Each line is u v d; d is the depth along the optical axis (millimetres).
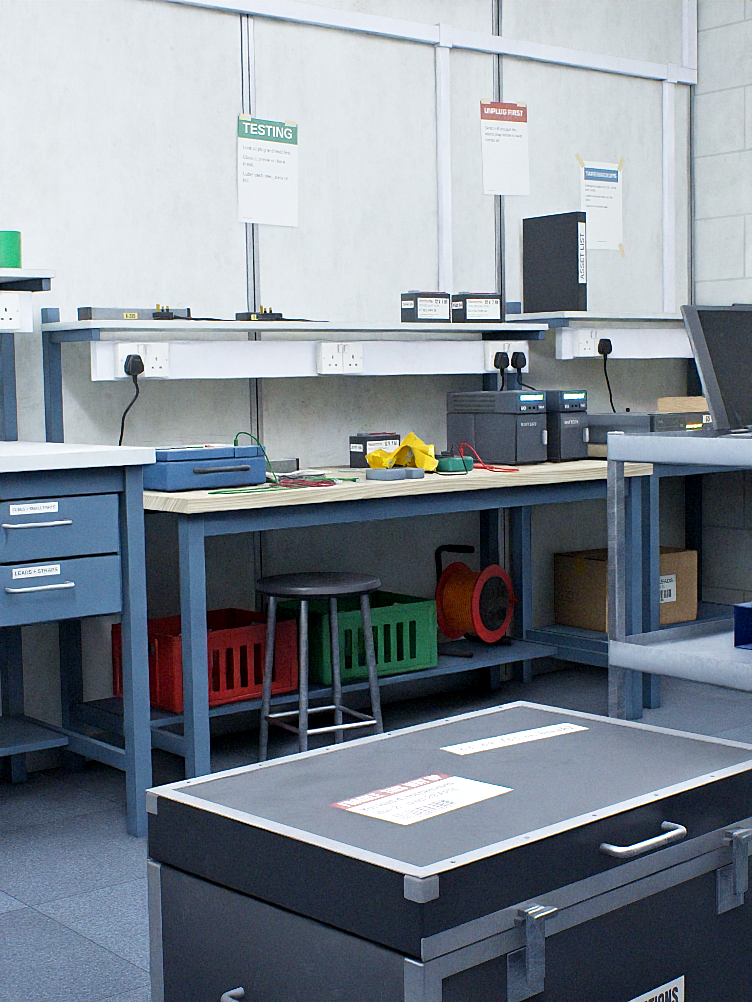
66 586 3294
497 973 1697
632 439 2560
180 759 4193
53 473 3314
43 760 4102
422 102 4821
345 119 4633
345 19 4572
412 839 1745
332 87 4597
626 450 2572
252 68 4408
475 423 4599
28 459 3234
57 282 4060
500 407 4506
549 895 1749
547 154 5178
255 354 4176
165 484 3684
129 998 2585
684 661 2500
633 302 5487
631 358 5495
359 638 4653
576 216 4882
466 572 4742
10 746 3616
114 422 4189
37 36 3989
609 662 2641
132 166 4184
